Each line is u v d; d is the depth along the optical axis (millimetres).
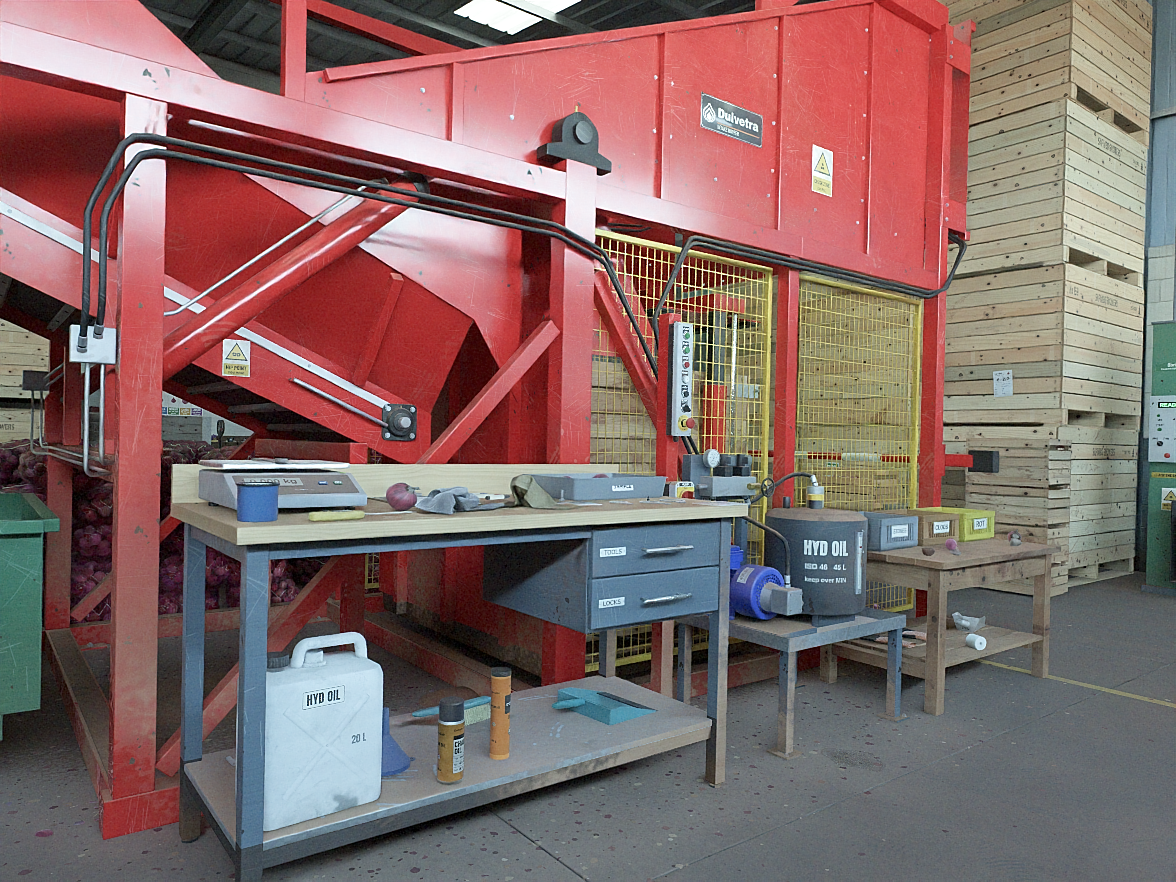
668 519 2309
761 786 2536
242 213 2606
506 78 2906
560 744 2287
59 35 2220
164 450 4446
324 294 2850
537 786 2130
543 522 2048
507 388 2842
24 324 3393
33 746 2721
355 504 1962
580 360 3014
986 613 5281
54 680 3436
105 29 2285
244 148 2516
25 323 3395
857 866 2067
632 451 3640
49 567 3882
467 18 10881
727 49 3588
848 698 3439
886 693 3521
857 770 2678
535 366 3457
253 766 1670
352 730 1858
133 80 2114
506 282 3099
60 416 3794
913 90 4485
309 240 2541
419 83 2703
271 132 2363
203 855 2047
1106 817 2376
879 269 4178
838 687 3592
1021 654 4245
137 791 2155
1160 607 5622
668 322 3042
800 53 3892
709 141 3532
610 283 3401
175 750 2222
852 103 4150
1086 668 4000
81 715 2742
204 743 2781
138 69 2121
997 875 2039
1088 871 2068
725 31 3578
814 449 8042
